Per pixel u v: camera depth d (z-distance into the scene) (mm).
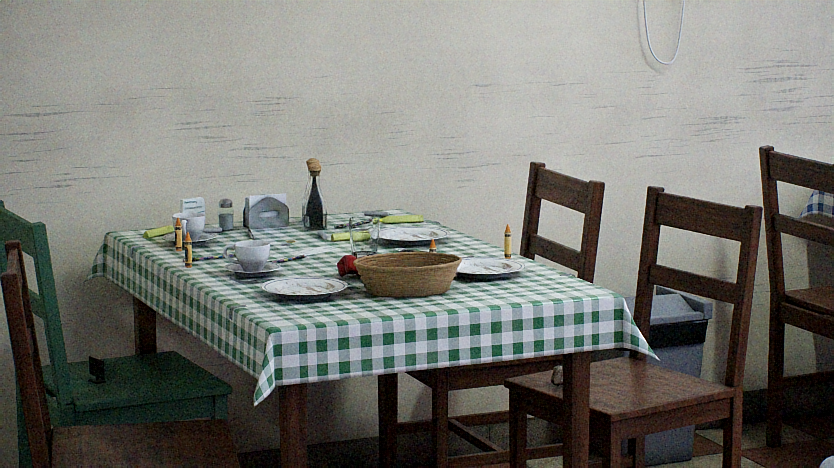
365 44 5751
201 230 5277
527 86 5964
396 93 5811
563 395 4777
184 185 5616
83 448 4602
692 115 6190
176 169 5600
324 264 5032
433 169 5892
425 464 6021
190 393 5081
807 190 6390
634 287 6208
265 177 5702
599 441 6085
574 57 6007
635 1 6054
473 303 4607
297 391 4470
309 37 5685
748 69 6239
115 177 5538
